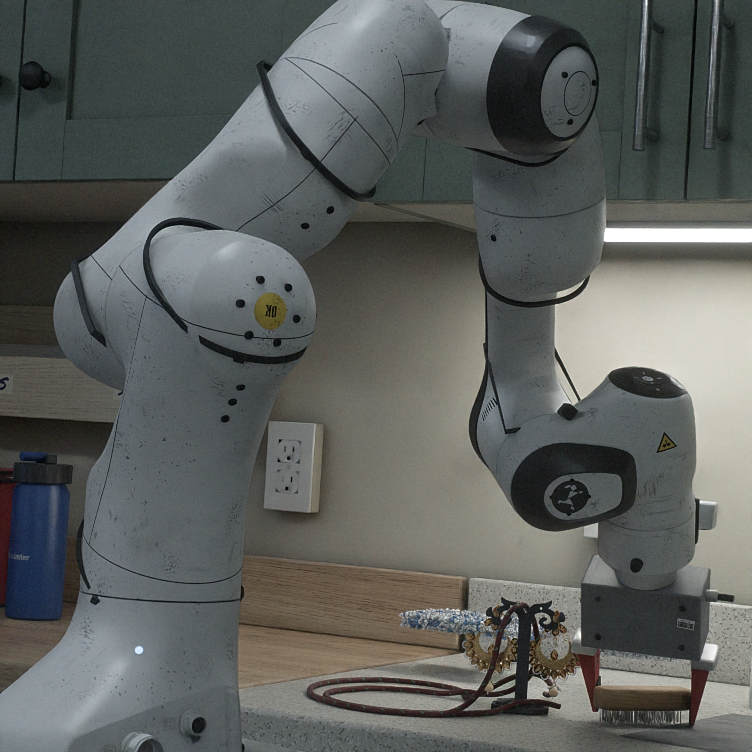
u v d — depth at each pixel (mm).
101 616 1264
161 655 1247
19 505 2388
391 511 2411
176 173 2133
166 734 1236
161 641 1250
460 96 1419
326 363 2469
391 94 1344
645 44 1876
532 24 1406
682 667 2194
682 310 2236
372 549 2422
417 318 2408
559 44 1396
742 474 2190
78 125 2205
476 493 2354
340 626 2415
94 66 2208
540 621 1851
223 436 1252
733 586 2188
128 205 2425
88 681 1227
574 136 1433
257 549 2506
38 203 2467
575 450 1643
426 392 2396
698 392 2221
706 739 1736
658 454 1660
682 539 1705
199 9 2139
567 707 1897
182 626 1257
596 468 1639
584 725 1784
